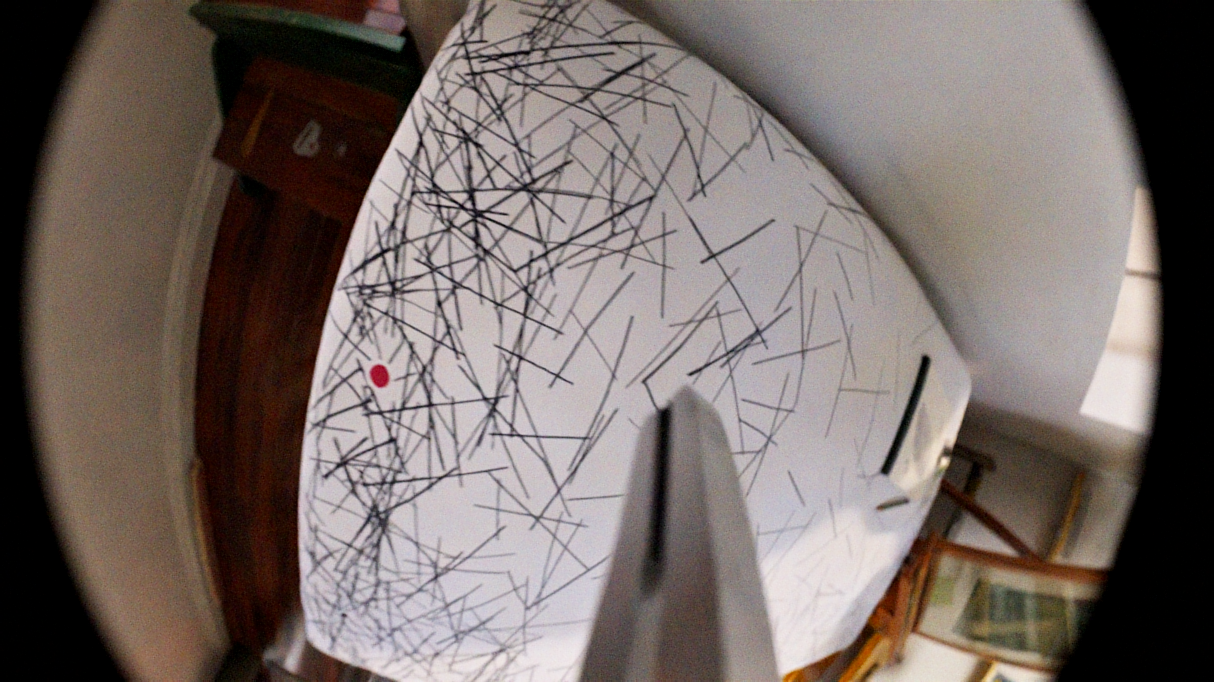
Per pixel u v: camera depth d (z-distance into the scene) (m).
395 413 0.182
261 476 0.785
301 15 0.294
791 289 0.238
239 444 0.755
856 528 0.310
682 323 0.218
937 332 0.315
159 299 0.478
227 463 0.739
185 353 0.623
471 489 0.197
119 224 0.265
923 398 0.306
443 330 0.185
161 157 0.359
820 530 0.286
